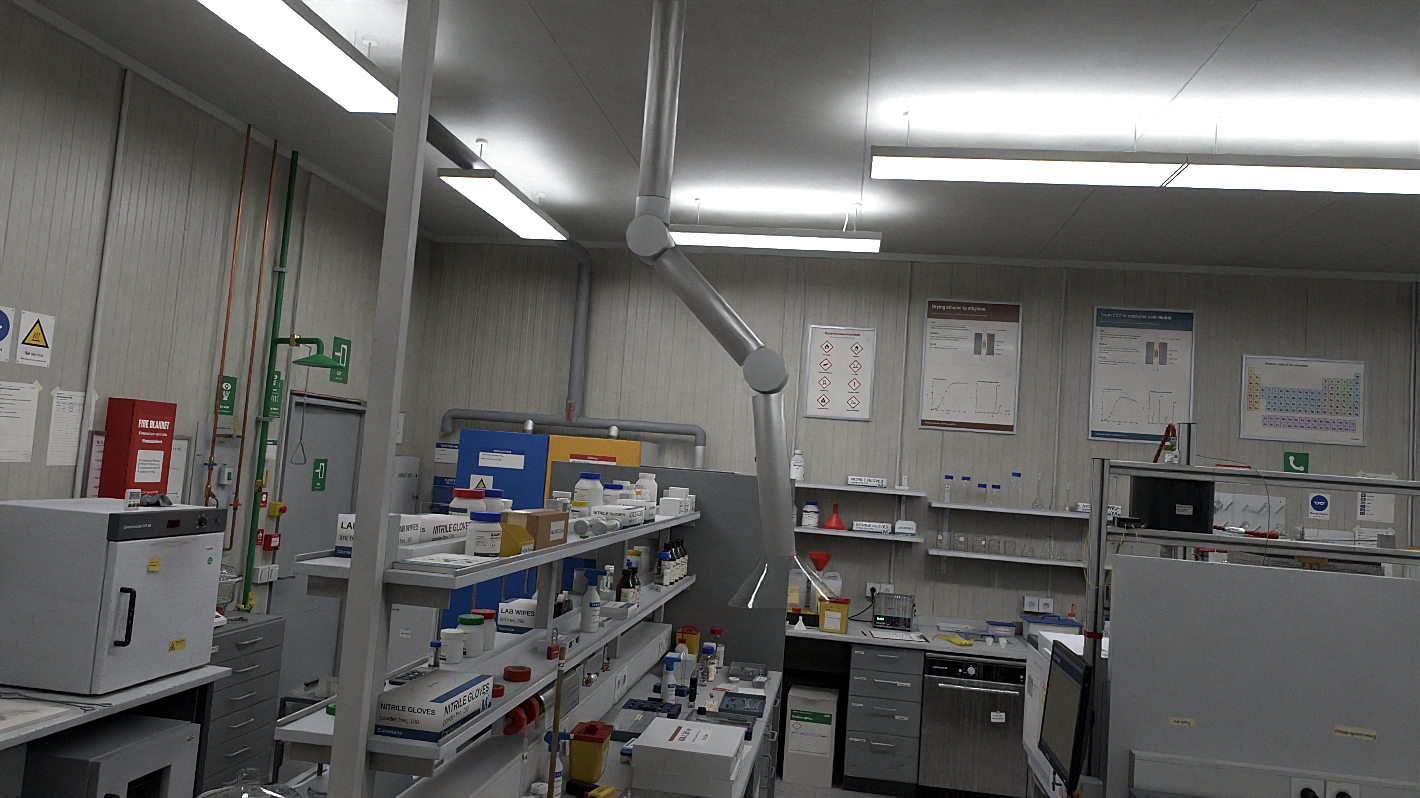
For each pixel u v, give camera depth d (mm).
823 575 6255
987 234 5696
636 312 6587
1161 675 2729
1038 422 6142
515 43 3516
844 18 3134
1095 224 5314
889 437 6269
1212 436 5984
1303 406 5918
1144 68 3336
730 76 3669
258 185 4843
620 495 3616
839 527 6077
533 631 2652
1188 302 6072
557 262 6700
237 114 4541
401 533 1867
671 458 6465
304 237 5232
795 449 6351
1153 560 2758
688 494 4513
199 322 4473
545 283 6699
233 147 4634
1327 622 2679
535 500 5958
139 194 4053
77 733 3393
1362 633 2664
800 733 5566
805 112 3979
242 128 4646
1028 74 3454
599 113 4169
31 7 3444
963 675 5370
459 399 6718
